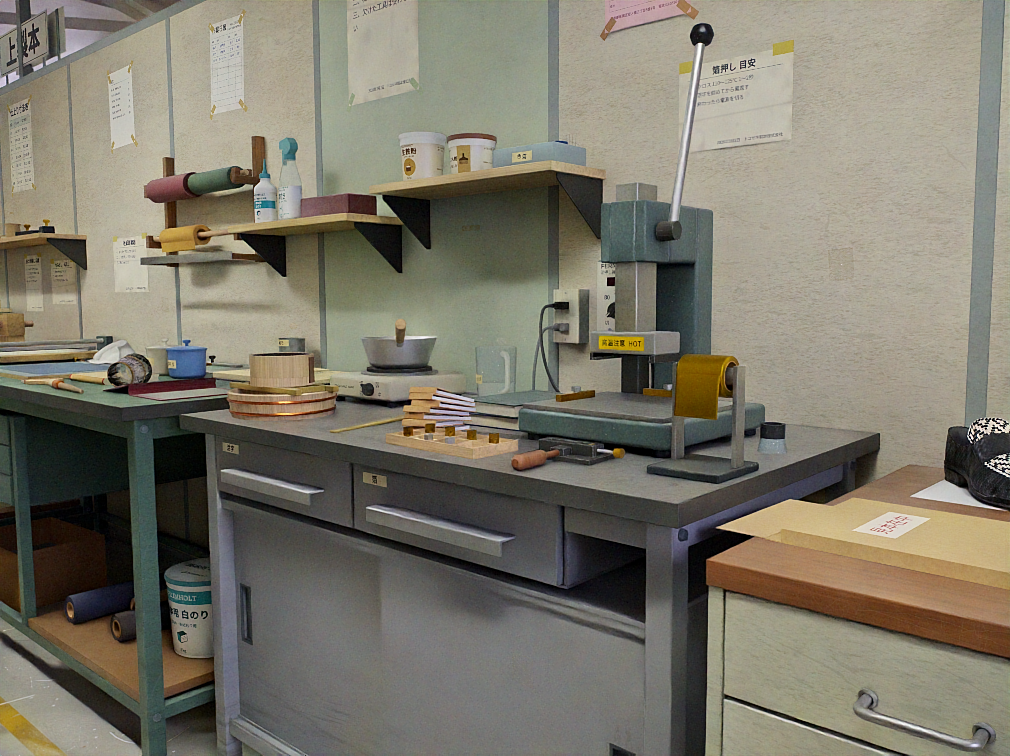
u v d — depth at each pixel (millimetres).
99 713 2153
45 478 2417
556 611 1213
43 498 2416
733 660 947
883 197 1492
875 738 848
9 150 4235
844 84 1522
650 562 1083
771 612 913
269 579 1751
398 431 1559
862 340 1533
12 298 4351
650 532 1080
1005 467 1185
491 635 1304
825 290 1571
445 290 2238
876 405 1525
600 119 1876
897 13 1455
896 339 1494
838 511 1096
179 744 2003
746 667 937
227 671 1844
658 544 1073
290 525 1640
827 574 902
